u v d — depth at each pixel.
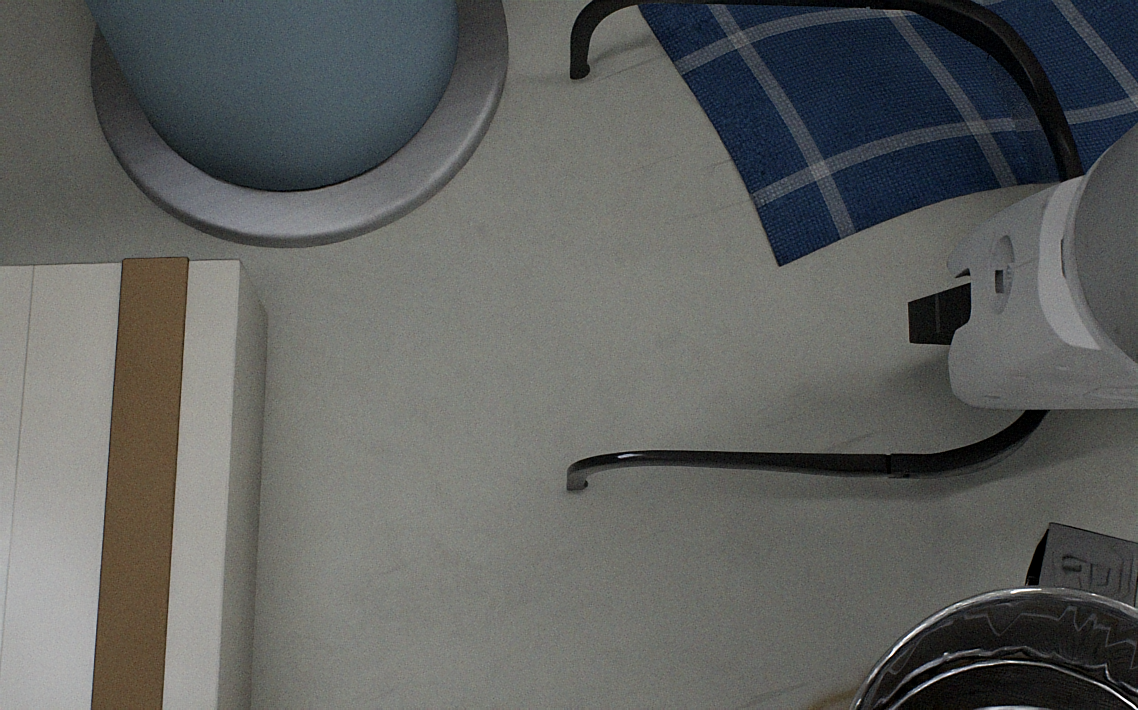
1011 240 0.630
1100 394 0.674
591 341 0.808
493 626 0.775
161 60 0.745
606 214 0.824
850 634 0.766
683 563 0.778
